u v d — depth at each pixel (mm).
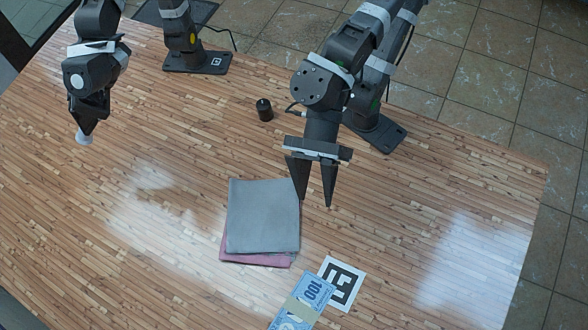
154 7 2450
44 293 874
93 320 835
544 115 1809
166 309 832
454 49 2040
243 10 2339
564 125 1773
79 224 945
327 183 702
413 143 940
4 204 998
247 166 963
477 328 743
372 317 780
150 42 1193
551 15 2085
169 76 1120
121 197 965
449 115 1868
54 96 1148
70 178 1008
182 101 1074
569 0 2127
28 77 1205
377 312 783
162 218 928
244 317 808
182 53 1072
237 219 884
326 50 689
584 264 1484
